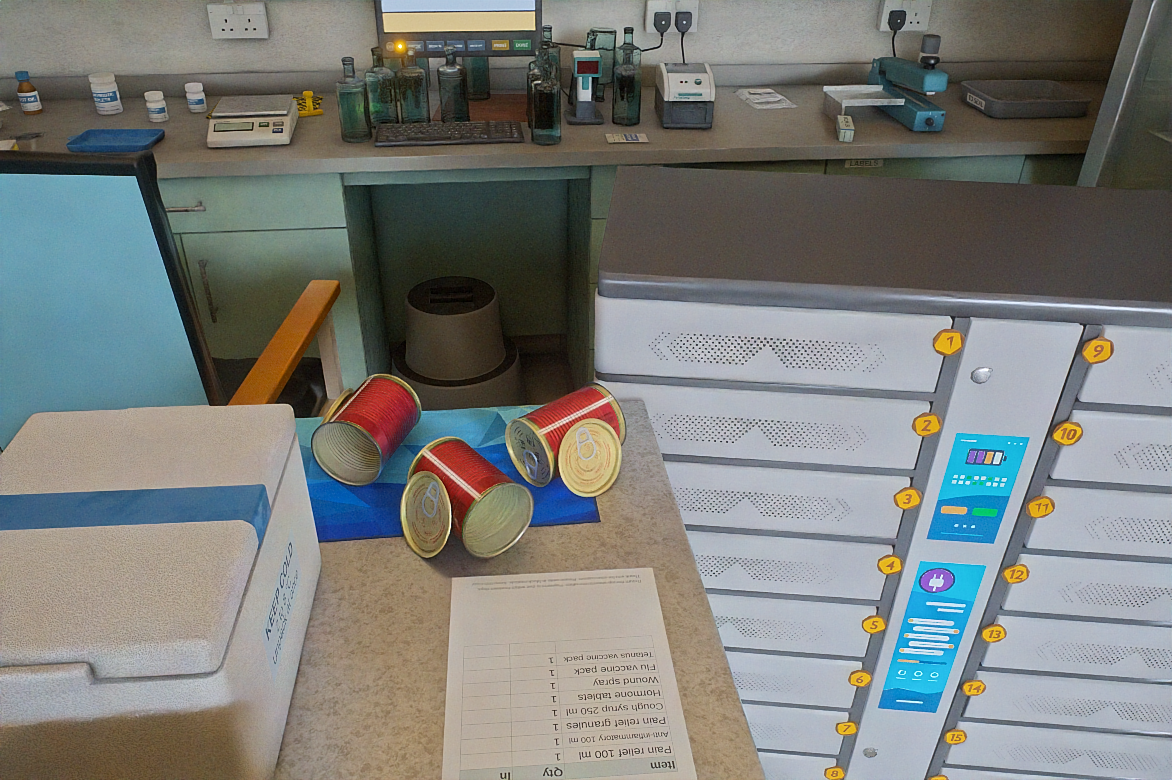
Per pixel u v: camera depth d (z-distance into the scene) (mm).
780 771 1641
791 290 1133
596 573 943
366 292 2508
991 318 1137
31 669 587
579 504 1038
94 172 1299
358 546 975
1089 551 1305
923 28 2660
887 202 1371
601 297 1172
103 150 2092
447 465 961
